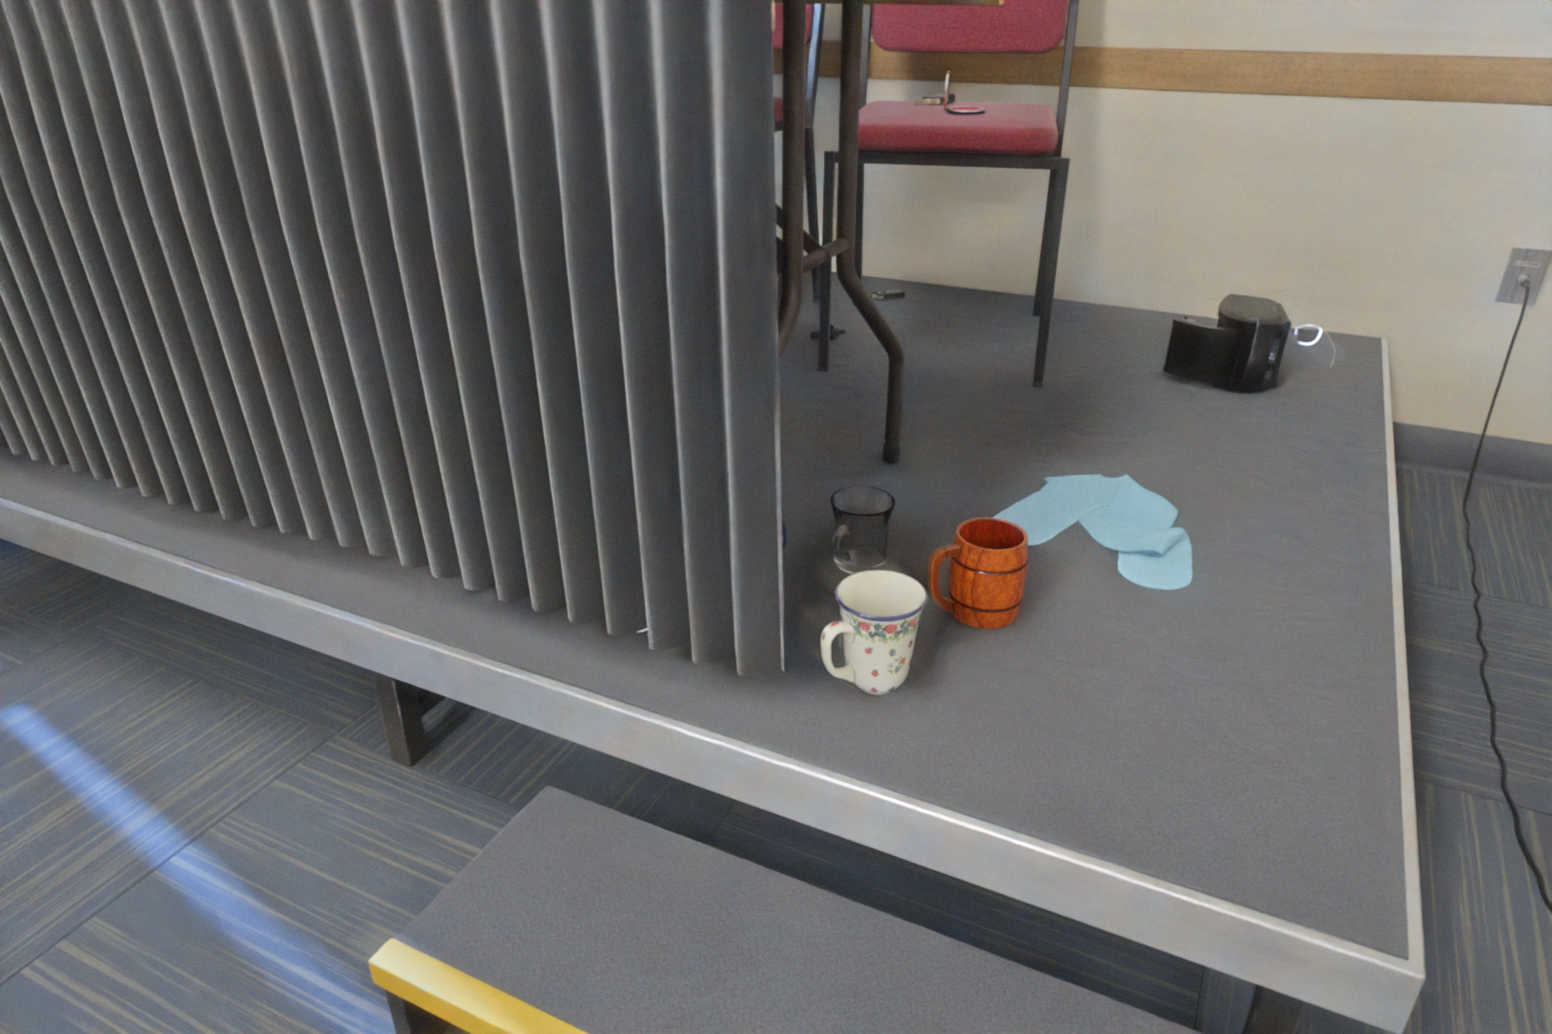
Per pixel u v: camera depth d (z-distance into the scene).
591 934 1.070
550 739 1.572
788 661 1.233
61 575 2.007
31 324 1.478
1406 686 1.189
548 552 1.207
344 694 1.673
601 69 0.902
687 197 0.905
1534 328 2.187
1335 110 2.185
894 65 2.544
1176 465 1.708
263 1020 1.155
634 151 0.911
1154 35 2.276
